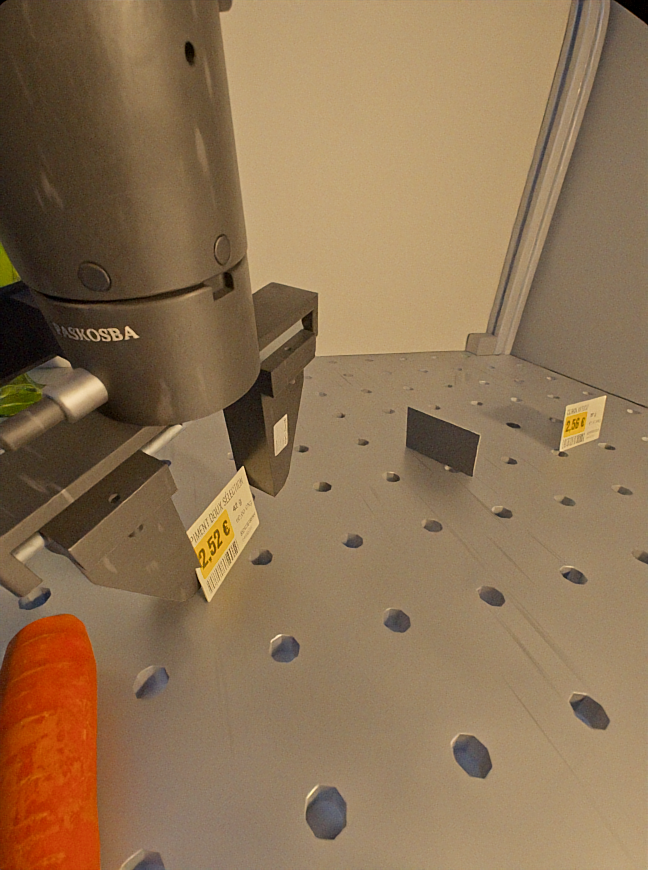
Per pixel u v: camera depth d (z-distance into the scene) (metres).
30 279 0.086
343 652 0.157
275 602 0.177
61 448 0.106
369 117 0.408
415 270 0.503
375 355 0.540
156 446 0.126
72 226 0.074
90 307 0.086
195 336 0.097
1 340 0.131
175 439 0.306
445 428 0.273
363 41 0.377
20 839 0.089
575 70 0.417
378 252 0.478
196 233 0.083
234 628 0.165
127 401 0.106
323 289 0.481
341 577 0.192
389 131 0.419
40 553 0.196
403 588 0.187
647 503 0.259
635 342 0.415
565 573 0.208
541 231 0.496
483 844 0.110
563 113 0.435
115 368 0.098
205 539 0.173
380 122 0.413
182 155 0.074
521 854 0.108
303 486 0.258
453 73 0.411
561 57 0.429
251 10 0.345
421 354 0.555
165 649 0.155
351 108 0.400
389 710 0.139
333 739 0.130
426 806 0.116
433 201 0.468
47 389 0.096
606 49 0.410
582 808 0.118
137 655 0.152
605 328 0.443
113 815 0.112
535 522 0.236
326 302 0.490
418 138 0.431
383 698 0.143
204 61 0.071
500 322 0.551
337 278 0.479
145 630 0.162
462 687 0.147
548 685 0.150
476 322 0.568
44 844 0.089
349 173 0.428
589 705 0.148
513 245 0.516
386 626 0.169
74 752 0.106
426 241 0.489
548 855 0.108
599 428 0.339
